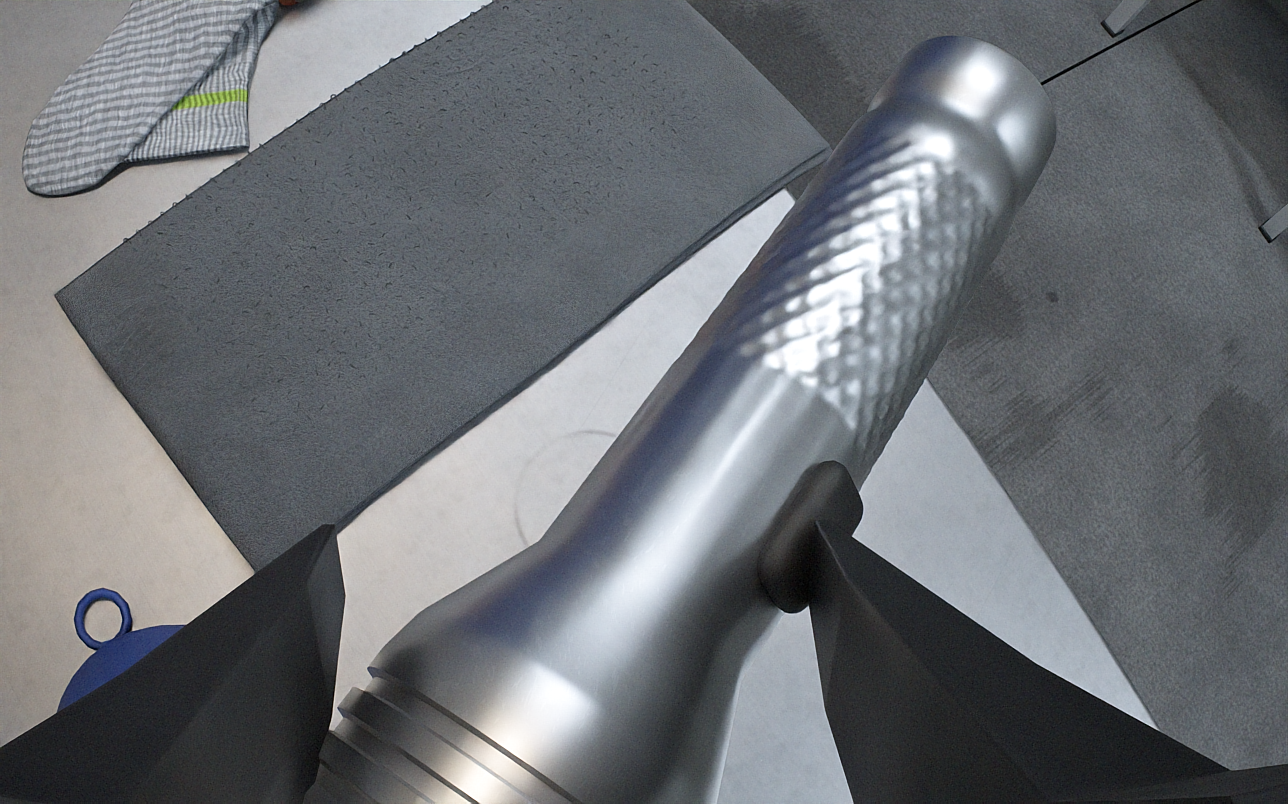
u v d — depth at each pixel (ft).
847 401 0.447
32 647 1.161
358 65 1.493
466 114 1.473
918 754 0.310
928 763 0.303
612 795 0.347
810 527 0.416
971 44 0.543
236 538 1.235
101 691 0.273
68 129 1.360
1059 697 0.282
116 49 1.408
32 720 1.133
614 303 1.418
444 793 0.339
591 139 1.496
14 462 1.227
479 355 1.363
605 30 1.558
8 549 1.192
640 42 1.561
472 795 0.335
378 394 1.324
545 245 1.429
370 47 1.506
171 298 1.312
